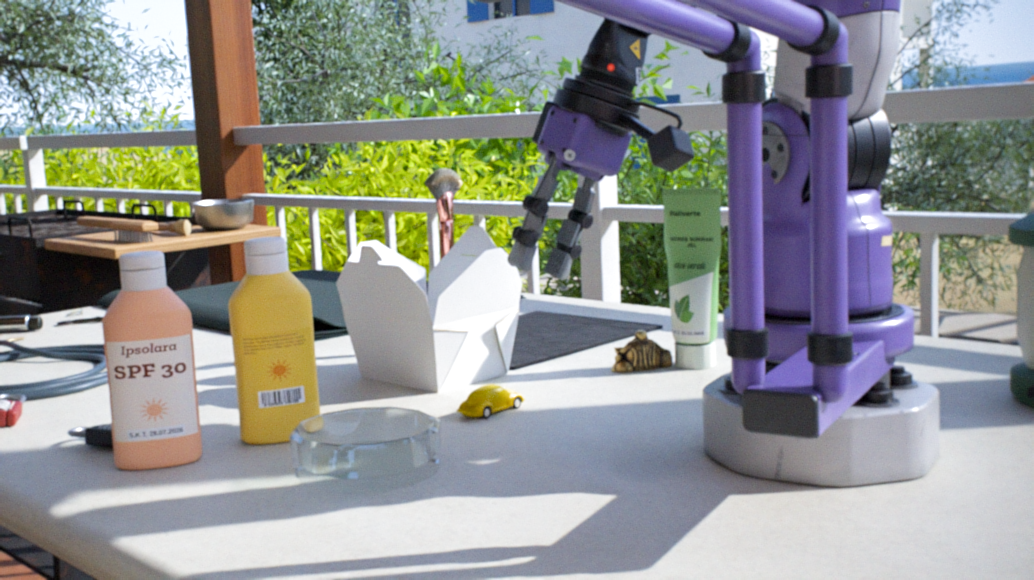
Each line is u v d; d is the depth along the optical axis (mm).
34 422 1069
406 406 1040
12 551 2234
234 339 938
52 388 1186
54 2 8107
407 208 2028
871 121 786
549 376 1120
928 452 787
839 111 632
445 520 751
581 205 986
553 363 1174
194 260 2161
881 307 791
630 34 944
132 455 896
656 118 1593
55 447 981
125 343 884
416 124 1970
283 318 934
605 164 957
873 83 764
